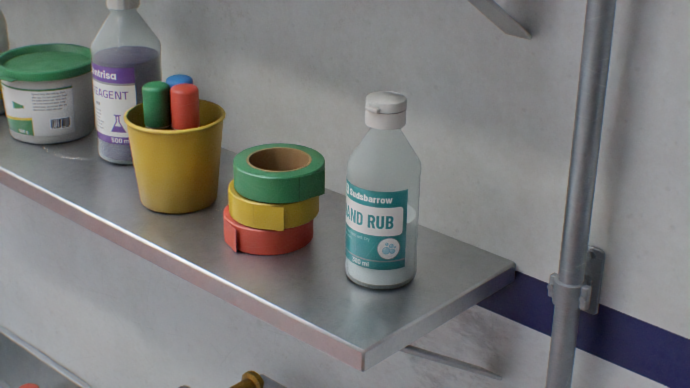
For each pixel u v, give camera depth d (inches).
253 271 36.24
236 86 44.71
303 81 41.88
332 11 39.74
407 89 38.37
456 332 40.24
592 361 36.29
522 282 37.37
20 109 45.62
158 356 55.20
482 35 35.44
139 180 40.18
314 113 41.99
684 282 32.97
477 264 36.92
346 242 35.40
